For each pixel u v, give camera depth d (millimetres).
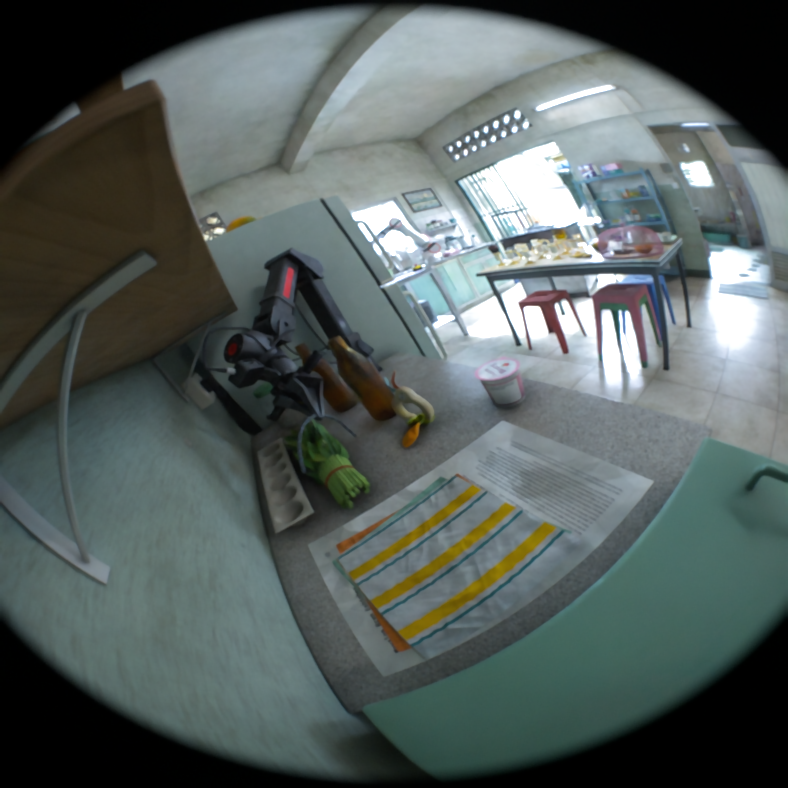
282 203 2874
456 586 225
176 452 357
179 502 272
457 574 238
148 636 80
